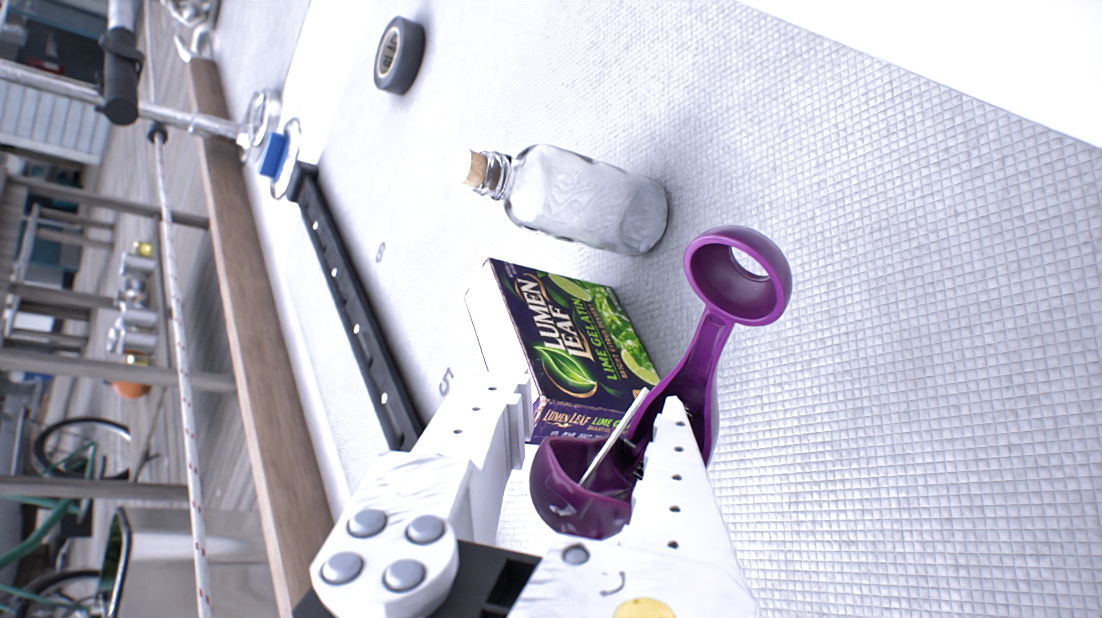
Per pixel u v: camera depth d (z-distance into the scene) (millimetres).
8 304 7697
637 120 427
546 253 476
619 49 452
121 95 982
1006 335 253
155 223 3827
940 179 281
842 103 320
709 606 123
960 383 263
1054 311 243
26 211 11552
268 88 1127
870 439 285
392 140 710
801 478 305
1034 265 250
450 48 642
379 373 609
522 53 543
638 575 129
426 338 586
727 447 337
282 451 720
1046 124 256
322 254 767
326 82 908
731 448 336
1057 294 244
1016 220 257
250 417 762
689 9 408
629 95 436
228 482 2942
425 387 574
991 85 273
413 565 126
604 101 455
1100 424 228
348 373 698
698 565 131
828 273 312
